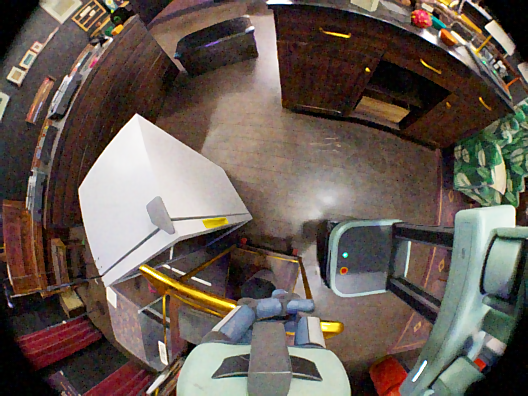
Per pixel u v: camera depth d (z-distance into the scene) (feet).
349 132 3.791
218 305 0.757
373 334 2.939
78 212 2.524
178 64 5.109
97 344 3.483
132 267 1.175
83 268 4.823
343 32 1.433
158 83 4.262
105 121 2.910
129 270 1.178
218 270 3.851
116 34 2.019
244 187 4.012
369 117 3.401
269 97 4.236
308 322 0.326
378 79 2.452
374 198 3.507
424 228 1.723
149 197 1.217
